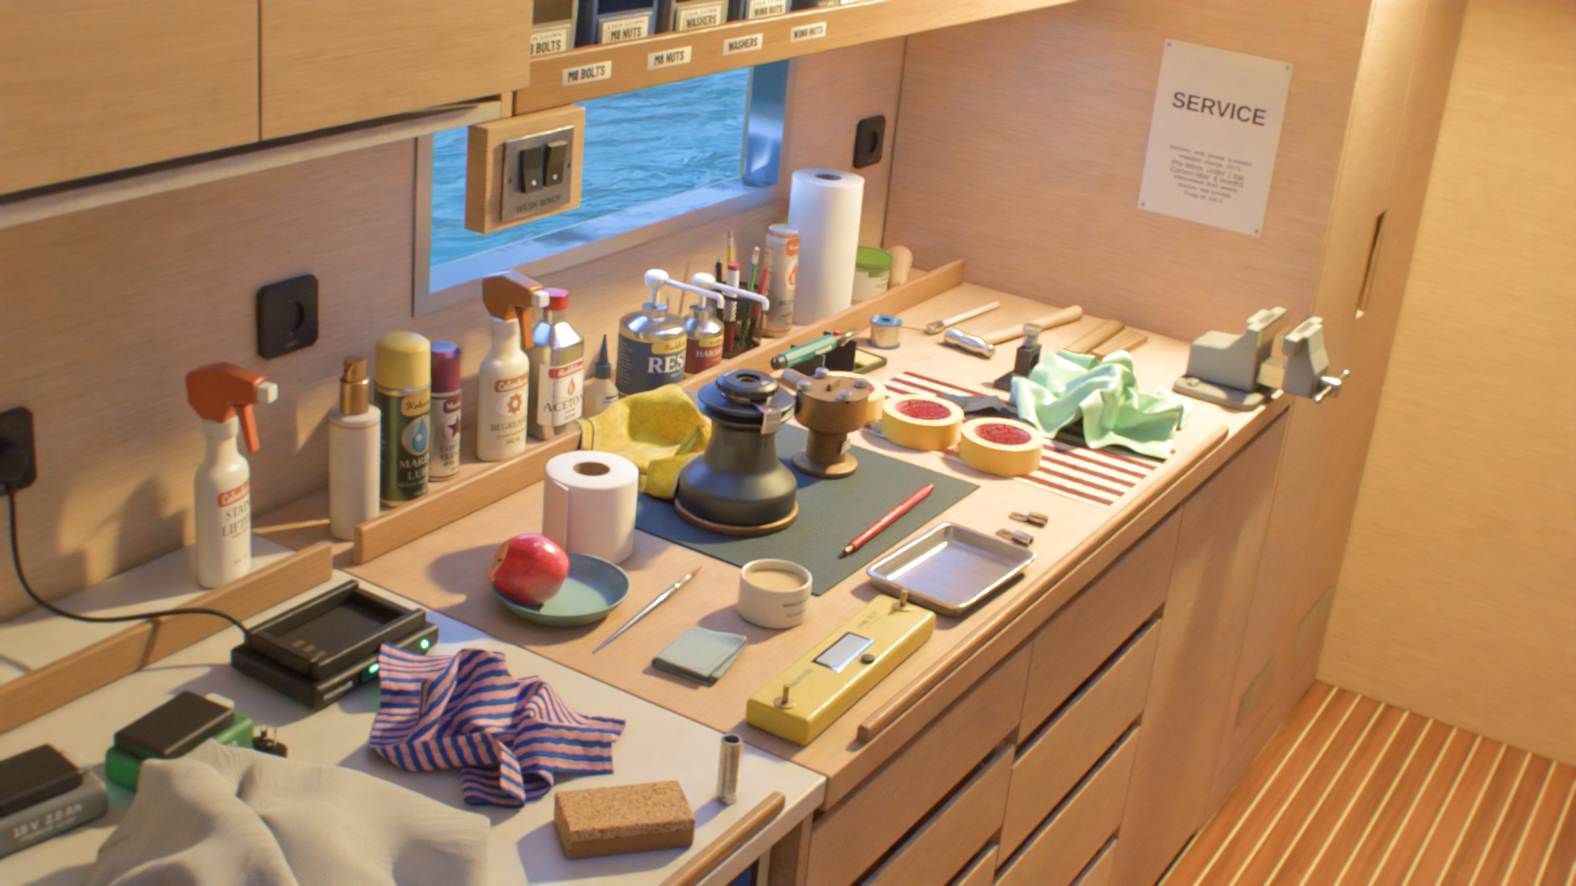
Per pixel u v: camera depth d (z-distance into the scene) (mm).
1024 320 2962
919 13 2254
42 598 1796
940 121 3070
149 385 1843
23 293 1675
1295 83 2735
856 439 2415
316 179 1968
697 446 2186
